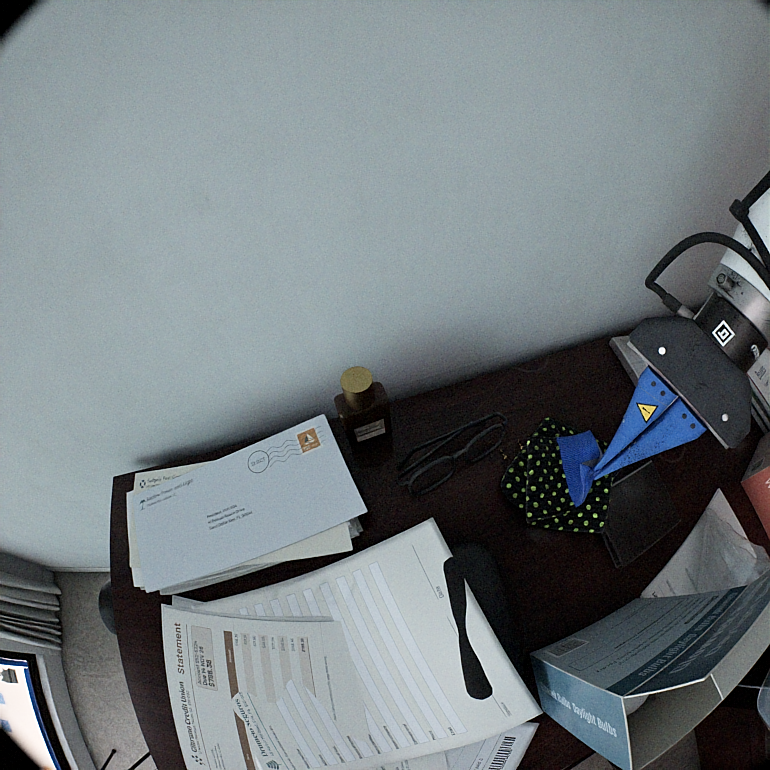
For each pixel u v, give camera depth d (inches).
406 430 13.51
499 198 8.50
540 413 13.83
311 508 9.44
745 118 5.21
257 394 12.22
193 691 6.11
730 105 4.87
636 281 14.59
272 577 9.70
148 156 4.27
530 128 6.62
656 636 4.60
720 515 9.48
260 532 8.87
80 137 2.87
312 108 5.05
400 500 11.66
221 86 3.84
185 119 4.07
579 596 8.84
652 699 3.74
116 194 4.48
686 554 8.83
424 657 7.41
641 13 2.73
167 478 9.82
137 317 7.32
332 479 10.06
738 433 5.32
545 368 15.42
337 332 11.08
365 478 12.22
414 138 6.37
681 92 5.07
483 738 5.24
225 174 5.55
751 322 4.26
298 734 5.73
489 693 6.14
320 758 5.11
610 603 8.42
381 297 10.46
